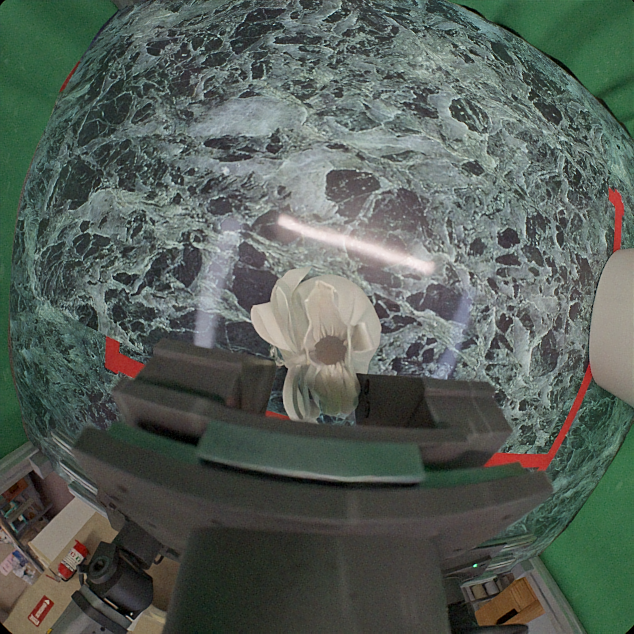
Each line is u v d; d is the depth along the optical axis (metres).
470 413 0.059
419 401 0.065
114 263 0.223
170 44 0.180
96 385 0.247
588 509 0.256
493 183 0.203
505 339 0.226
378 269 0.219
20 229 0.219
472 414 0.058
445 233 0.213
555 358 0.227
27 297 0.234
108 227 0.218
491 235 0.211
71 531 0.905
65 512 1.014
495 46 0.169
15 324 0.242
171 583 0.929
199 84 0.193
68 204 0.213
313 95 0.196
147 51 0.180
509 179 0.201
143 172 0.209
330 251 0.218
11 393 0.251
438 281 0.219
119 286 0.227
